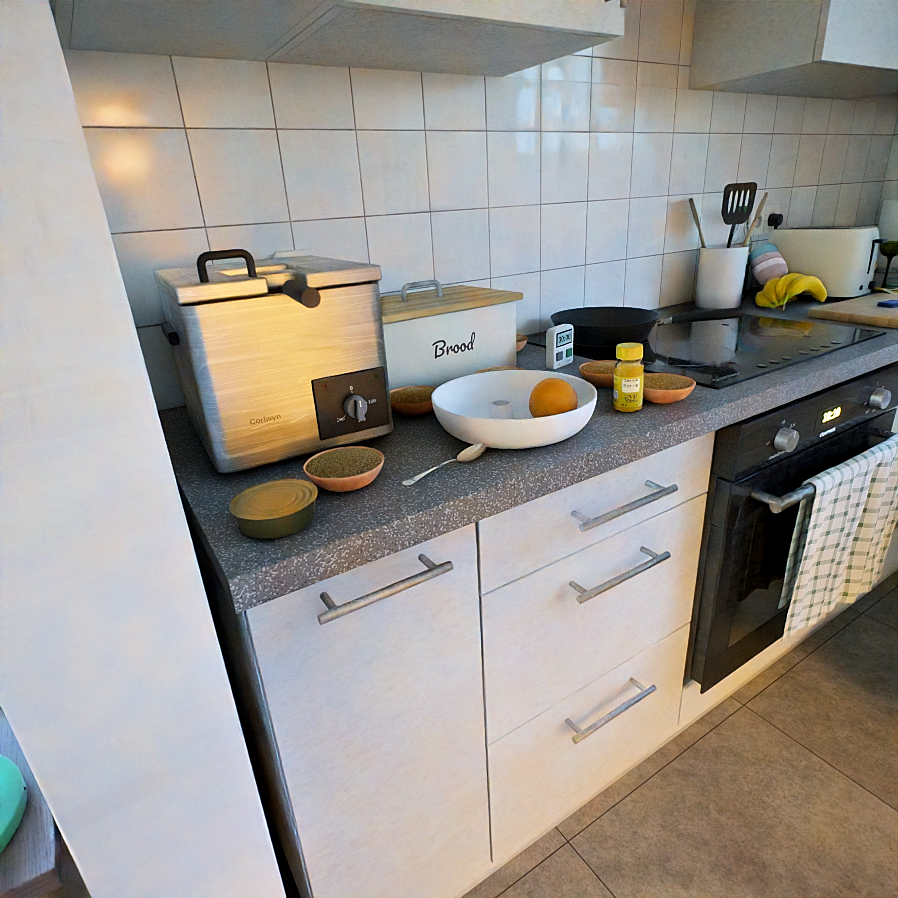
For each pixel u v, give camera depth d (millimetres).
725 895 1093
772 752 1363
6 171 321
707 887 1108
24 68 312
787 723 1434
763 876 1120
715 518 1060
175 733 480
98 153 889
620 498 907
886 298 1520
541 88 1267
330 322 743
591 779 1125
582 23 903
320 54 949
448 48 960
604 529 908
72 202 339
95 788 456
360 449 749
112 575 415
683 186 1592
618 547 943
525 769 991
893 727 1406
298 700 686
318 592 656
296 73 1002
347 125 1072
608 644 1014
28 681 405
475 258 1305
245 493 655
